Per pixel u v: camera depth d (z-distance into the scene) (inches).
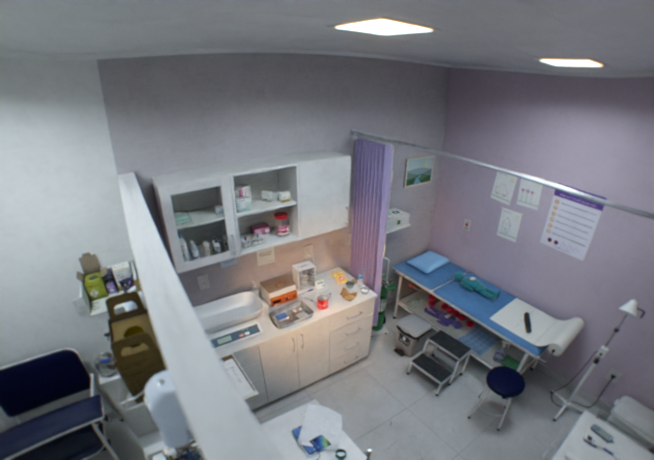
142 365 40.17
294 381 104.79
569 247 97.14
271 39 60.89
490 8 28.05
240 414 19.60
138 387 41.01
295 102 89.27
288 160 87.89
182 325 27.19
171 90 70.29
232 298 96.82
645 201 75.79
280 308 99.37
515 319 103.96
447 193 135.94
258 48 76.14
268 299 101.59
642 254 79.02
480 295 117.45
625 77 72.59
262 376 95.28
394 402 106.78
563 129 89.41
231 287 101.90
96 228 72.45
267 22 41.72
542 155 97.72
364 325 113.13
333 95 94.81
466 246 134.55
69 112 59.83
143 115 69.08
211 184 74.53
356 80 96.86
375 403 106.65
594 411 96.12
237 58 75.51
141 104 67.80
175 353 24.15
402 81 106.60
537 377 111.83
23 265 65.11
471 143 119.63
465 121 118.86
